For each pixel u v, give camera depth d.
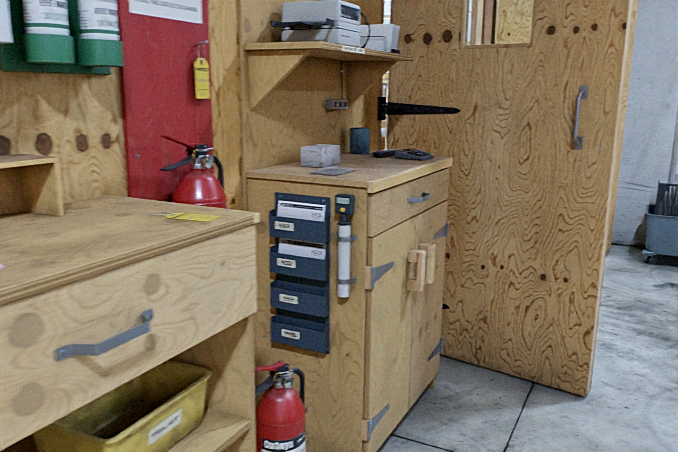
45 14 1.073
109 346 0.828
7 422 0.741
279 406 1.535
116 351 0.887
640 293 3.597
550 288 2.344
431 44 2.471
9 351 0.732
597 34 2.093
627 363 2.658
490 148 2.395
